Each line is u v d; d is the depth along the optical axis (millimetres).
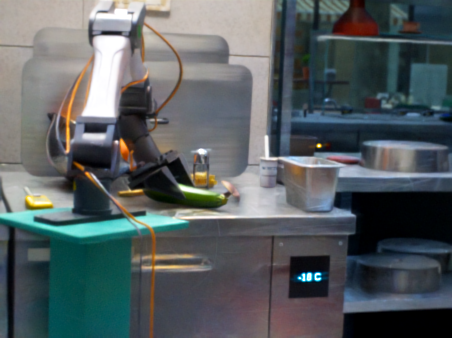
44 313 1814
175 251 1875
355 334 3347
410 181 2503
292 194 2034
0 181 1798
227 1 2541
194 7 2516
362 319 3363
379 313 3424
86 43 2374
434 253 2883
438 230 3608
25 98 2243
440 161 2620
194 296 1899
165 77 2327
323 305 1991
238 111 2398
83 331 1558
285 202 2088
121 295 1608
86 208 1572
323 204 1970
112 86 1649
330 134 4704
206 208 1960
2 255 1769
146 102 1964
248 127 2419
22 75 2290
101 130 1621
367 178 2465
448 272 2912
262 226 1891
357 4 2693
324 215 1932
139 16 1740
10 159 2425
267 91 2607
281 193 2227
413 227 3500
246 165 2437
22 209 1855
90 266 1550
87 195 1569
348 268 2927
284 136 2681
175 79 2335
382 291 2644
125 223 1568
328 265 1981
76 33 2368
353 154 3050
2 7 2372
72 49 2367
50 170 2290
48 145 2128
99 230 1496
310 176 1948
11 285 1841
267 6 2576
